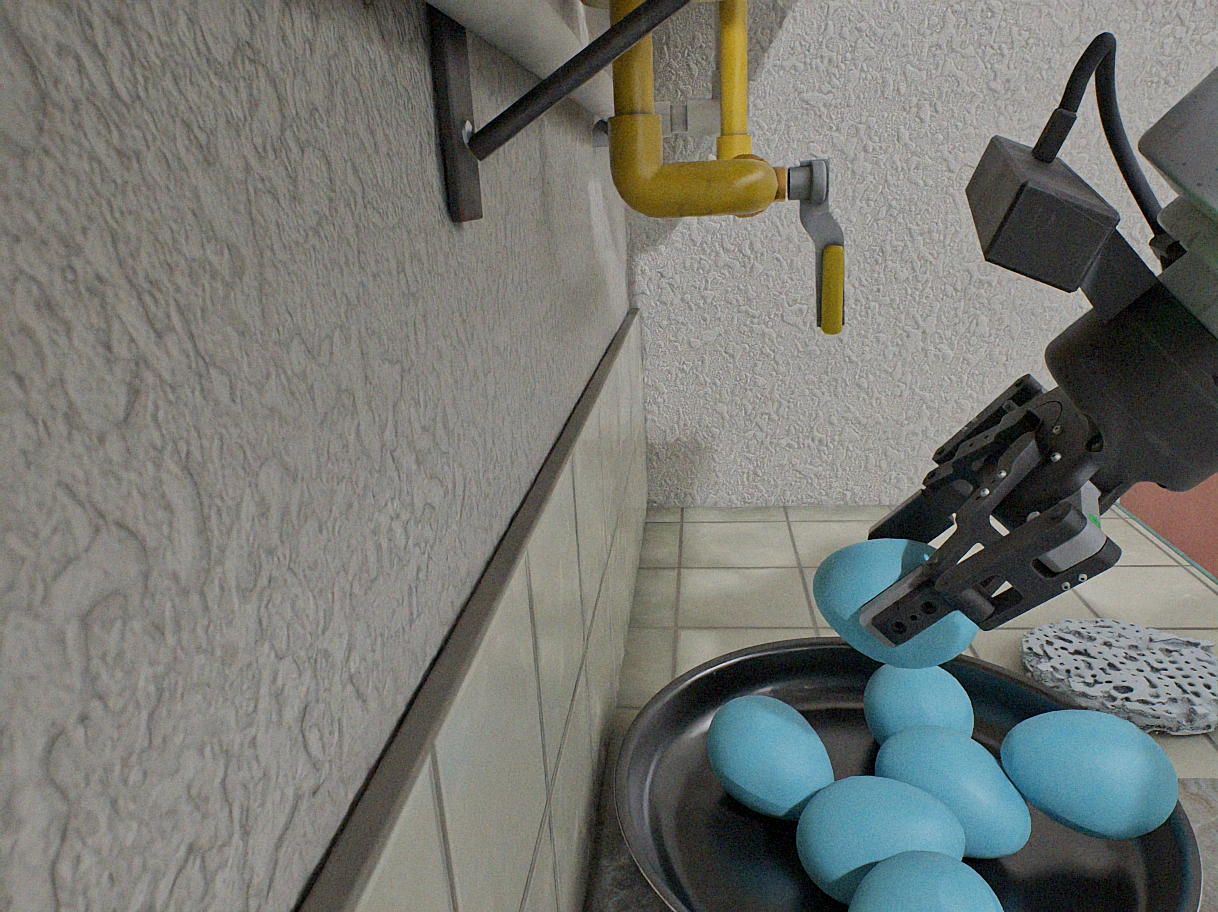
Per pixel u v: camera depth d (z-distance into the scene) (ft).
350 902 0.481
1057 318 2.696
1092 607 2.177
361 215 0.605
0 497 0.289
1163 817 1.259
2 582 0.289
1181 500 2.840
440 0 0.607
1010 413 1.162
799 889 1.344
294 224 0.504
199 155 0.409
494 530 0.973
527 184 1.192
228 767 0.425
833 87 2.550
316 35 0.537
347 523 0.573
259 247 0.464
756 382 2.861
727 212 1.290
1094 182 2.559
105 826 0.336
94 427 0.335
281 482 0.484
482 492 0.923
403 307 0.688
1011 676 1.677
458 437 0.836
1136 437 0.948
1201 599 2.186
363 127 0.611
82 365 0.329
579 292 1.684
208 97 0.417
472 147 0.802
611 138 1.270
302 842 0.500
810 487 2.960
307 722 0.510
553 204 1.402
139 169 0.364
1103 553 0.917
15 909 0.291
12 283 0.295
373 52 0.631
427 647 0.733
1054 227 0.808
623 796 1.404
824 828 1.265
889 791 1.266
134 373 0.359
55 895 0.309
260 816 0.454
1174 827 1.277
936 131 2.559
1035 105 2.509
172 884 0.378
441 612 0.773
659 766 1.609
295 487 0.501
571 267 1.586
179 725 0.386
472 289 0.897
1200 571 2.334
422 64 0.744
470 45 0.903
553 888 1.088
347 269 0.580
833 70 2.535
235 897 0.428
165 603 0.378
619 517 2.011
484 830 0.760
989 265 2.666
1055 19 2.433
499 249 1.020
